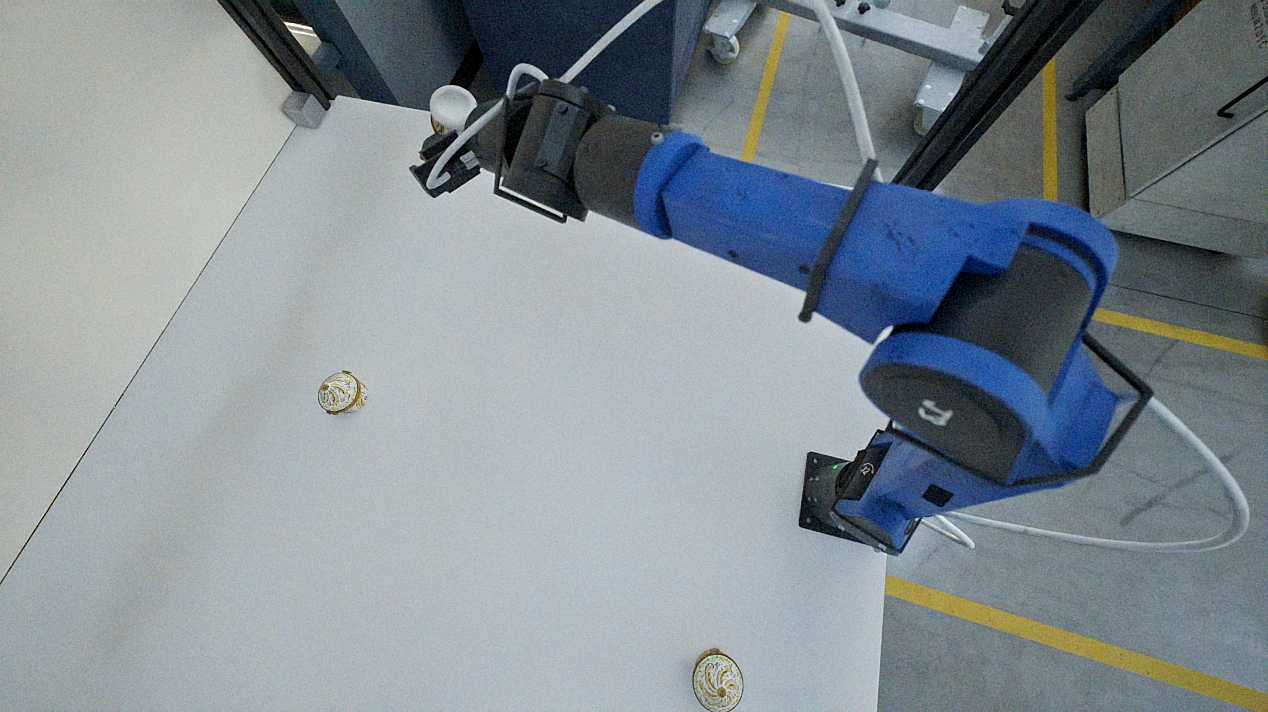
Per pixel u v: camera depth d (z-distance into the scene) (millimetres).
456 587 518
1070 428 197
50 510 562
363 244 681
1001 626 1253
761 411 575
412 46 1642
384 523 544
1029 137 1821
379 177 723
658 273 648
